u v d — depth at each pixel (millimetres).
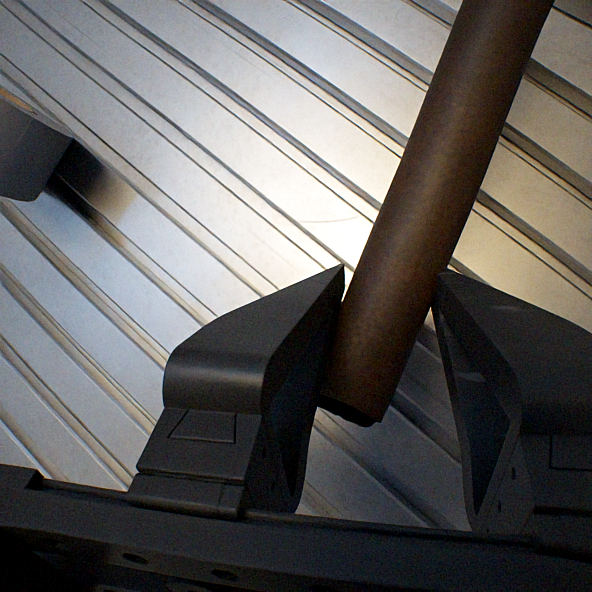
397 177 129
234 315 97
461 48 123
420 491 216
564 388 66
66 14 269
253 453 72
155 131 253
